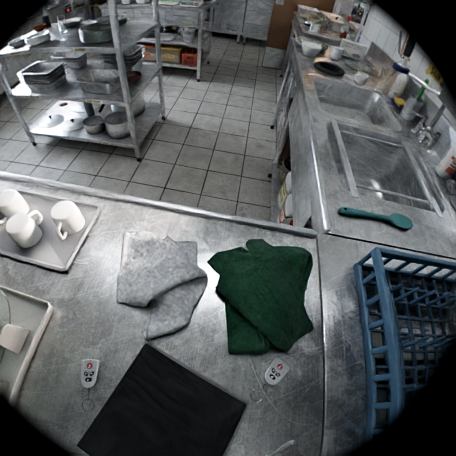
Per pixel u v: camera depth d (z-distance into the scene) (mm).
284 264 542
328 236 653
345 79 1393
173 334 479
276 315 462
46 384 398
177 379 428
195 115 2590
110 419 377
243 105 2802
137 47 1913
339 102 1449
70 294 508
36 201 650
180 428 379
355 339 491
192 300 502
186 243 603
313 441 373
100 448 344
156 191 1883
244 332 475
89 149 2138
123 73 1464
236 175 2058
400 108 1203
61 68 1708
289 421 396
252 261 560
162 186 1920
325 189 765
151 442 361
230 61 3677
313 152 866
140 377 424
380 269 488
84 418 373
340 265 601
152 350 455
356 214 693
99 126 1967
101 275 541
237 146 2305
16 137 2206
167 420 385
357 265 581
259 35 4076
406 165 1026
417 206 919
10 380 385
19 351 419
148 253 558
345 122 1053
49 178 1892
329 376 445
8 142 2155
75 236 593
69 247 573
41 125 2044
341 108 1424
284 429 387
